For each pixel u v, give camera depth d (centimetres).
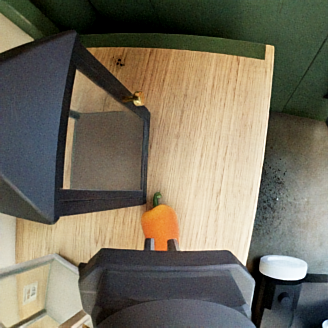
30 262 28.0
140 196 31.9
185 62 36.0
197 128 34.7
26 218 14.1
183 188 34.1
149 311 8.6
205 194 33.7
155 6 52.6
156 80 36.2
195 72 35.7
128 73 36.8
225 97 34.8
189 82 35.6
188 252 17.3
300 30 51.4
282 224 108.2
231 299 12.4
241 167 33.6
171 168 34.5
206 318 8.4
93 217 35.0
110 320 8.6
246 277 16.0
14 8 24.8
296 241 106.6
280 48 61.5
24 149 13.0
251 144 33.7
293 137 111.8
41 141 13.8
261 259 97.5
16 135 12.6
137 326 7.8
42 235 35.6
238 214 32.9
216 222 33.1
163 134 35.1
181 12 54.1
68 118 16.2
